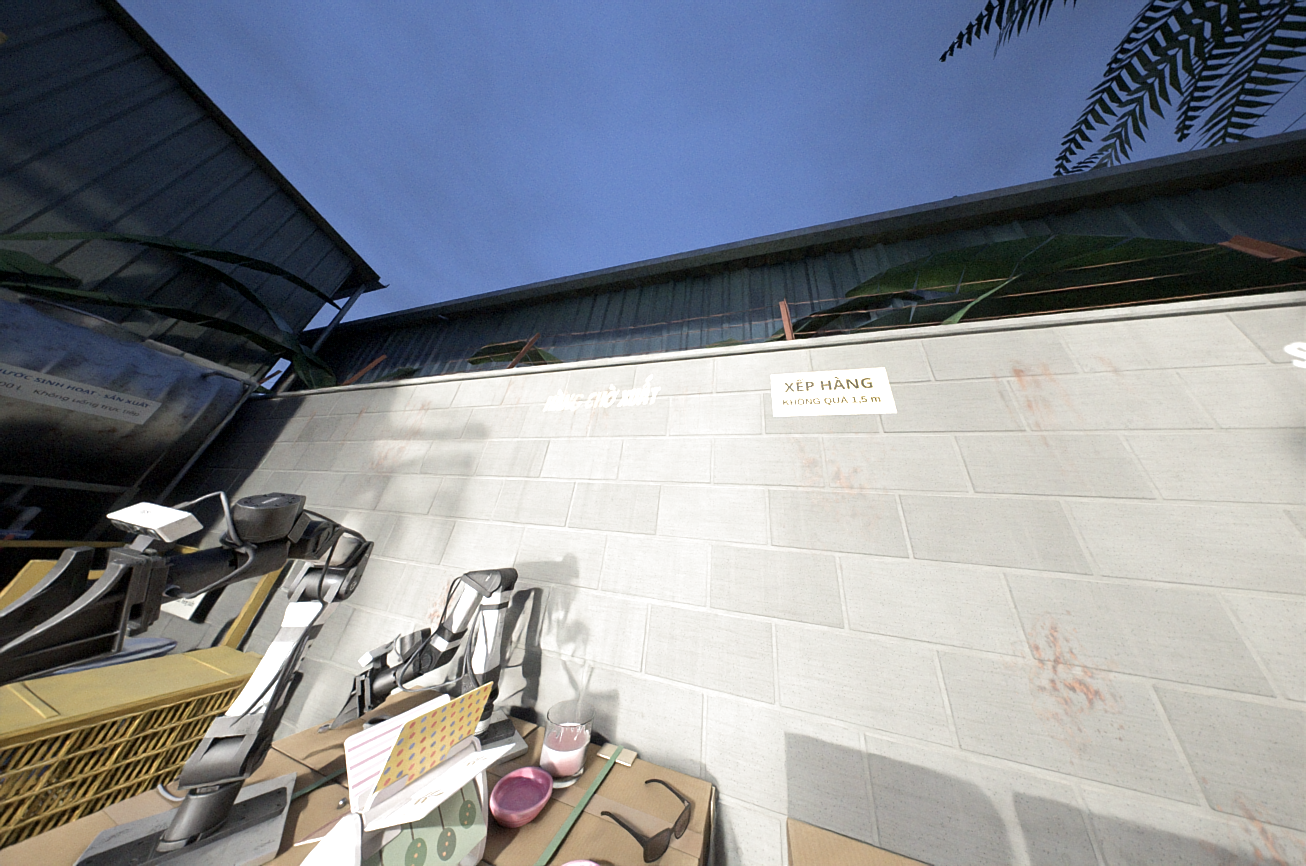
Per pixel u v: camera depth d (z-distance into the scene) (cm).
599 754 74.7
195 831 45.4
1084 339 92.8
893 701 70.2
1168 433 77.9
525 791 61.6
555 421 139.0
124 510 34.1
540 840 53.0
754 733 74.3
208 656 110.5
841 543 86.8
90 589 29.5
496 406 155.7
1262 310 83.8
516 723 84.2
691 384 126.7
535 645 97.7
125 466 184.9
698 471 108.7
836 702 72.8
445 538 126.7
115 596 30.1
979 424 90.3
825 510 91.7
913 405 98.0
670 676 84.2
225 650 116.2
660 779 69.3
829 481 95.2
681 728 78.6
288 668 51.7
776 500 96.9
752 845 66.5
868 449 96.1
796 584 85.5
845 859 37.8
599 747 77.9
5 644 28.5
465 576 85.8
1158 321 89.4
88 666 101.9
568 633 96.5
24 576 91.2
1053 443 83.3
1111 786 57.6
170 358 203.1
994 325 100.4
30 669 27.1
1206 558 66.6
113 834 45.9
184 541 180.0
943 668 70.4
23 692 81.3
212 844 45.9
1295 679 56.9
